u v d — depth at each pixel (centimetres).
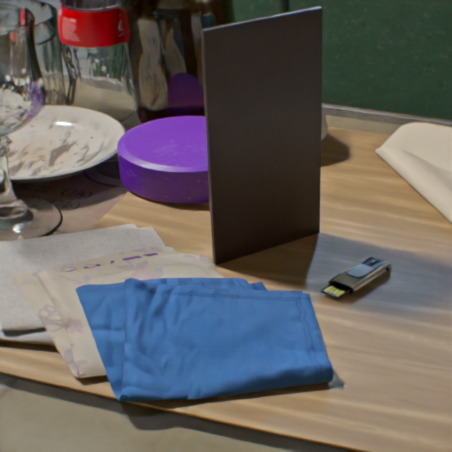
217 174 63.5
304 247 68.9
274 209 67.2
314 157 66.7
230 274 66.3
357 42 128.9
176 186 72.7
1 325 61.0
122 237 69.1
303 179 67.2
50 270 65.2
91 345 58.6
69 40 80.8
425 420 54.4
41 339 59.8
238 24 58.9
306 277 65.9
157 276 64.4
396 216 72.0
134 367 56.9
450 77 127.6
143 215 72.6
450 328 61.2
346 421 54.5
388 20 125.8
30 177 74.0
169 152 74.0
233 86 60.8
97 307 60.7
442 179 74.4
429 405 55.4
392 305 63.2
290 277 66.0
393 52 128.1
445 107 130.4
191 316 61.0
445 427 53.9
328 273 66.3
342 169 77.8
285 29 60.7
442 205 71.3
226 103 61.2
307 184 67.6
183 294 62.5
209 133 61.7
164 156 73.5
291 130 64.7
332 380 57.4
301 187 67.5
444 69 127.2
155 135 76.3
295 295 63.8
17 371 58.4
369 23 126.9
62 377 57.9
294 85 63.1
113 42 80.8
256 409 55.5
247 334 59.8
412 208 72.9
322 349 59.3
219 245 66.4
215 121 61.5
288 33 60.9
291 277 66.0
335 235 70.1
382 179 76.4
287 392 56.6
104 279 63.9
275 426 54.3
